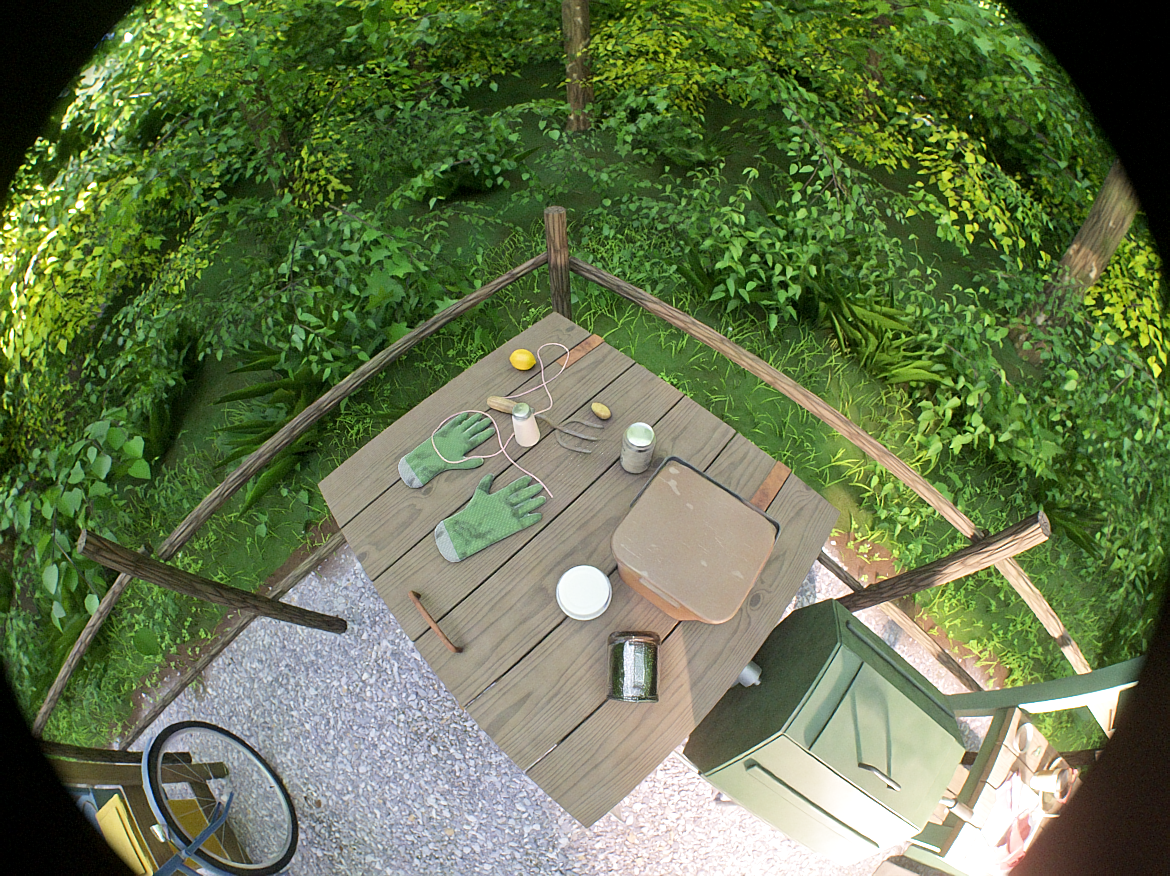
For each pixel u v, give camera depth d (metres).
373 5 0.953
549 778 0.489
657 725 0.535
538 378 0.970
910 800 0.273
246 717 1.034
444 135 2.534
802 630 0.632
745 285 2.003
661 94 2.162
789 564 0.676
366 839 0.810
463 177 2.703
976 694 0.505
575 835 0.878
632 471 0.792
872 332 1.815
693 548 0.516
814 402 0.740
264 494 1.522
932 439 1.435
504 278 0.994
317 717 1.090
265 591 1.389
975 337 1.264
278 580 1.424
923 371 1.569
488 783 1.005
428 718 1.144
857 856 0.283
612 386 0.945
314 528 1.576
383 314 2.069
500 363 1.007
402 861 0.774
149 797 0.309
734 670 0.576
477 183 2.994
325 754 1.007
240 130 2.766
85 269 0.937
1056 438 0.879
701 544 0.518
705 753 0.534
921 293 1.485
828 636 0.513
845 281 2.017
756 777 0.409
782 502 0.751
